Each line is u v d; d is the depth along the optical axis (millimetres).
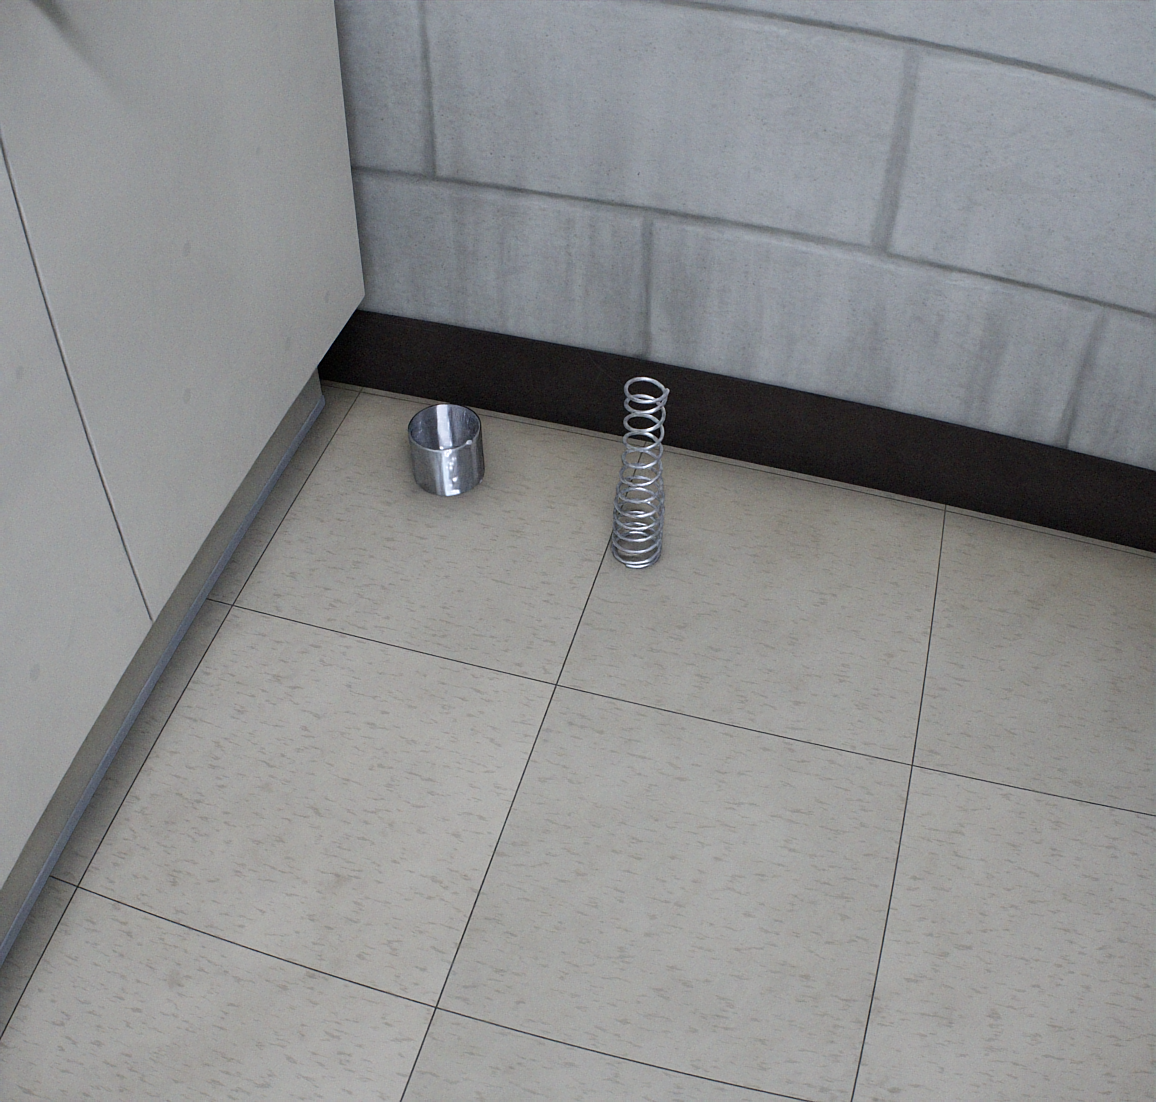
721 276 1116
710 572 1165
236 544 1182
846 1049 861
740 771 1023
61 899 932
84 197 712
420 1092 840
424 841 978
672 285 1138
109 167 729
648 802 1003
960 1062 850
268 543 1187
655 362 1208
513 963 910
